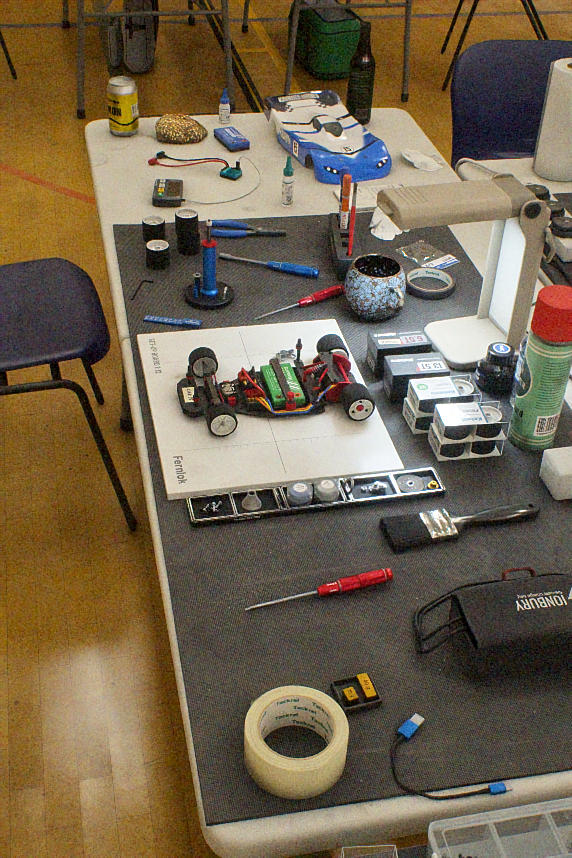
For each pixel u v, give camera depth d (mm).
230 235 2009
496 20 5596
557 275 1951
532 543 1390
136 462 2650
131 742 2007
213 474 1454
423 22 5519
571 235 1992
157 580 2338
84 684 2109
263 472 1461
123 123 2348
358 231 2055
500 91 2900
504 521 1410
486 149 2965
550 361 1445
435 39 5312
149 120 2452
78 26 4125
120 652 2176
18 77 4674
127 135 2372
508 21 5590
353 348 1734
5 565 2355
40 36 5108
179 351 1685
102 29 5223
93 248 3497
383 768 1113
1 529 2444
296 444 1512
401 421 1585
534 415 1501
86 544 2417
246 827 1058
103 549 2406
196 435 1519
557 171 2267
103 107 4445
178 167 2259
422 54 5128
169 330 1754
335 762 1069
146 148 2329
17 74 4702
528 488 1476
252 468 1467
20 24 5232
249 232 2016
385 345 1645
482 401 1626
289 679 1199
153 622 2243
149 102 4509
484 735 1150
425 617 1281
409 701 1182
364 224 2079
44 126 4265
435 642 1251
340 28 4671
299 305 1820
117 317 1793
